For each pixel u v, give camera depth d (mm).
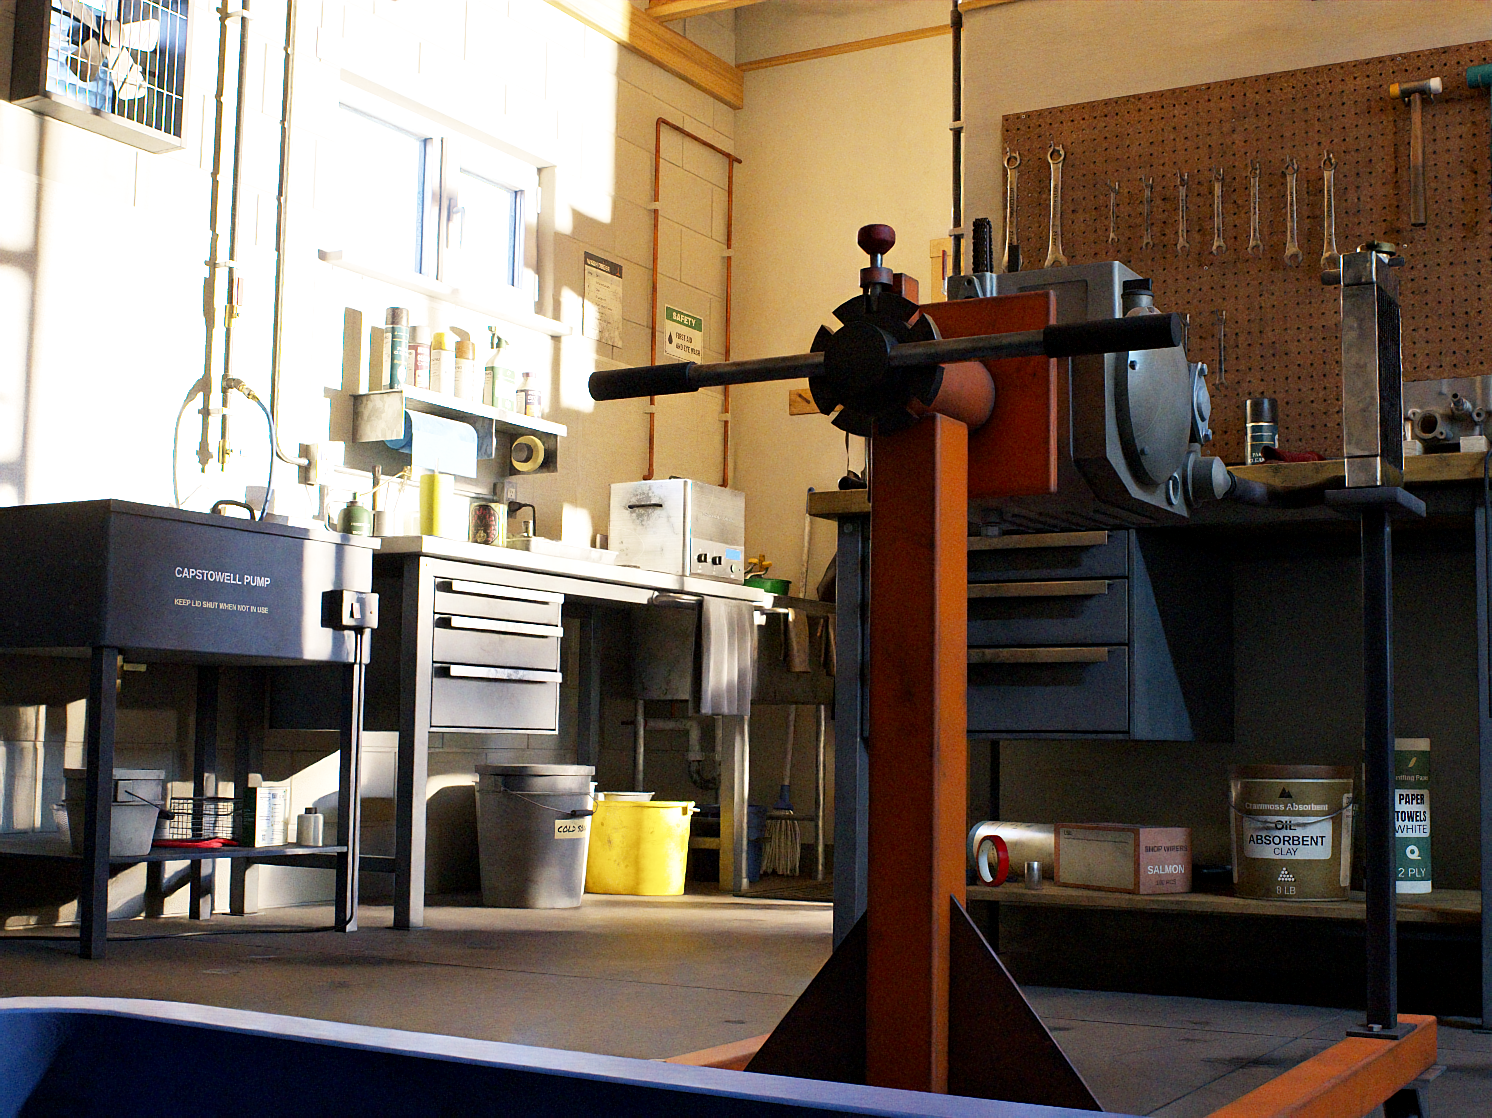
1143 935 3915
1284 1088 1533
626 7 6330
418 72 5446
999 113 4253
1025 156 4188
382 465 5248
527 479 5825
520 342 5818
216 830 4673
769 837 6092
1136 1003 3229
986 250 1815
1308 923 3749
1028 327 1571
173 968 3503
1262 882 3227
